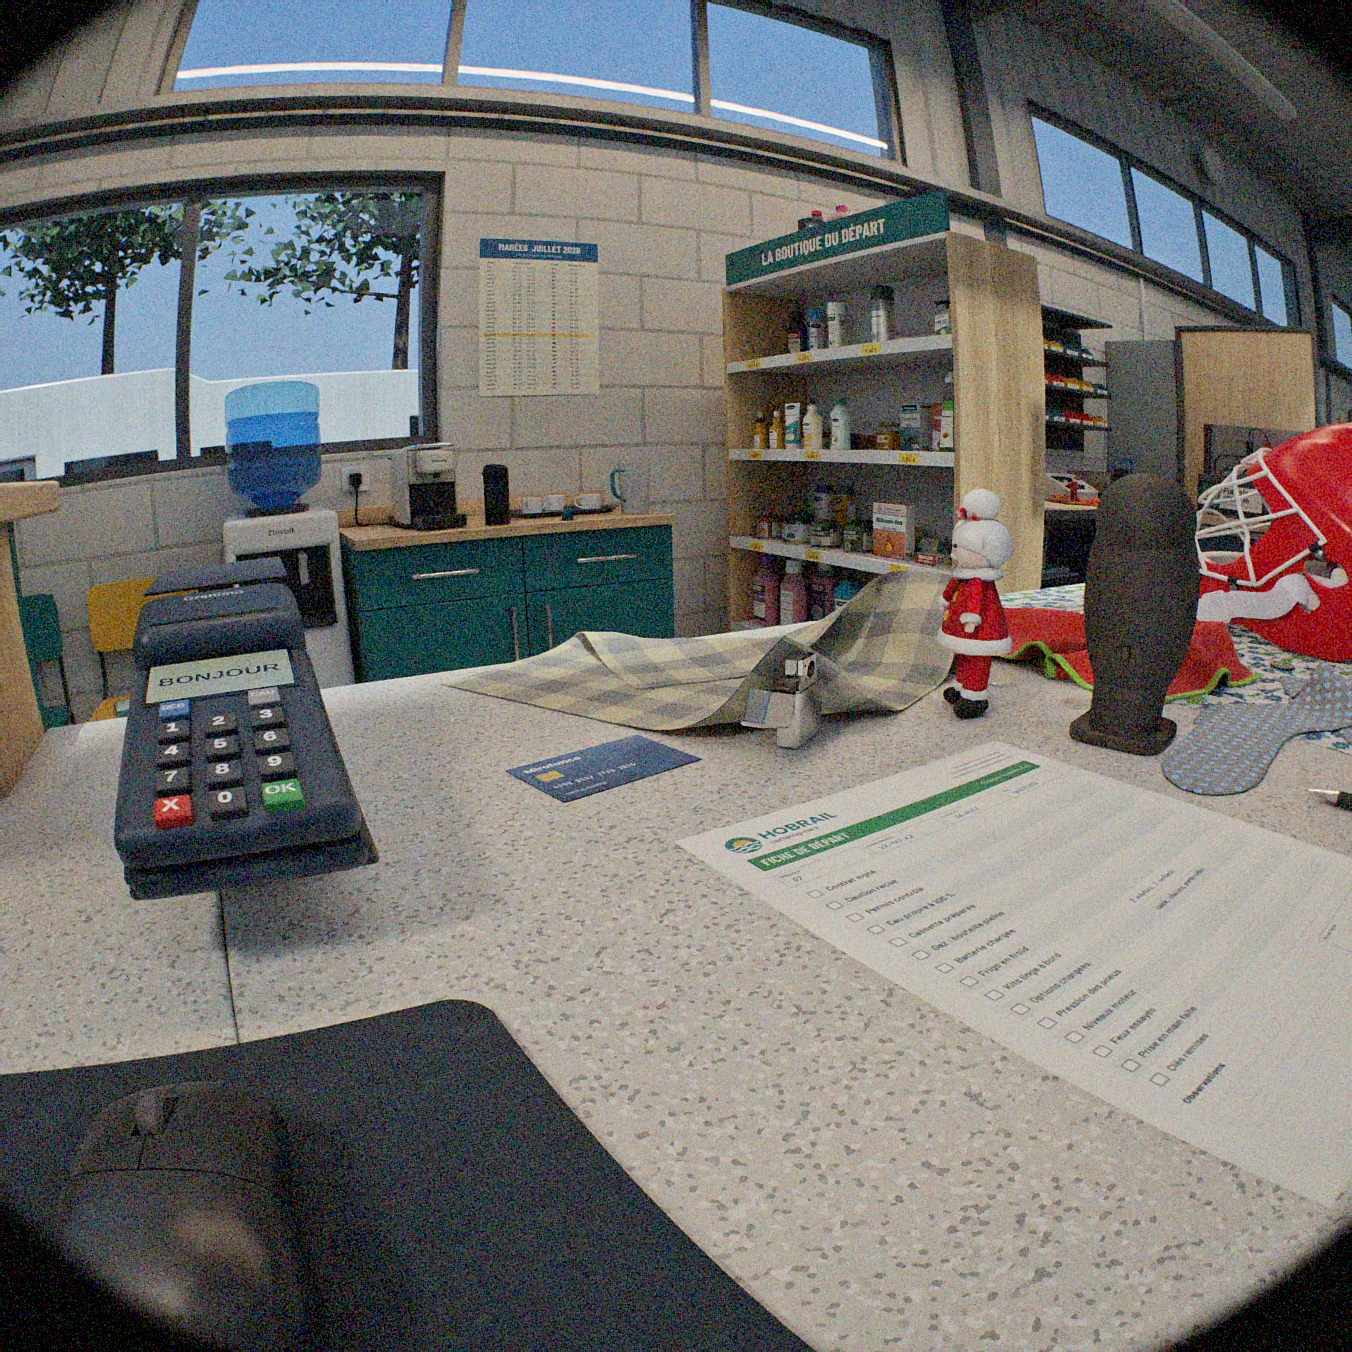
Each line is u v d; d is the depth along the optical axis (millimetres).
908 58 2862
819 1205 149
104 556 1988
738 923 282
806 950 263
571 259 2439
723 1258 133
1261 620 649
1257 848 296
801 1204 150
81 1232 82
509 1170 158
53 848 306
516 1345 102
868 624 642
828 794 393
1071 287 3616
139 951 238
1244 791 358
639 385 2683
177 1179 105
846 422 2259
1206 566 720
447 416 2406
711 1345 104
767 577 2692
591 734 484
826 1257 132
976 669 488
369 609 1991
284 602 359
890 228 1809
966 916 277
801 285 2357
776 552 2508
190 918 266
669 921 285
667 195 2524
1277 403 3012
